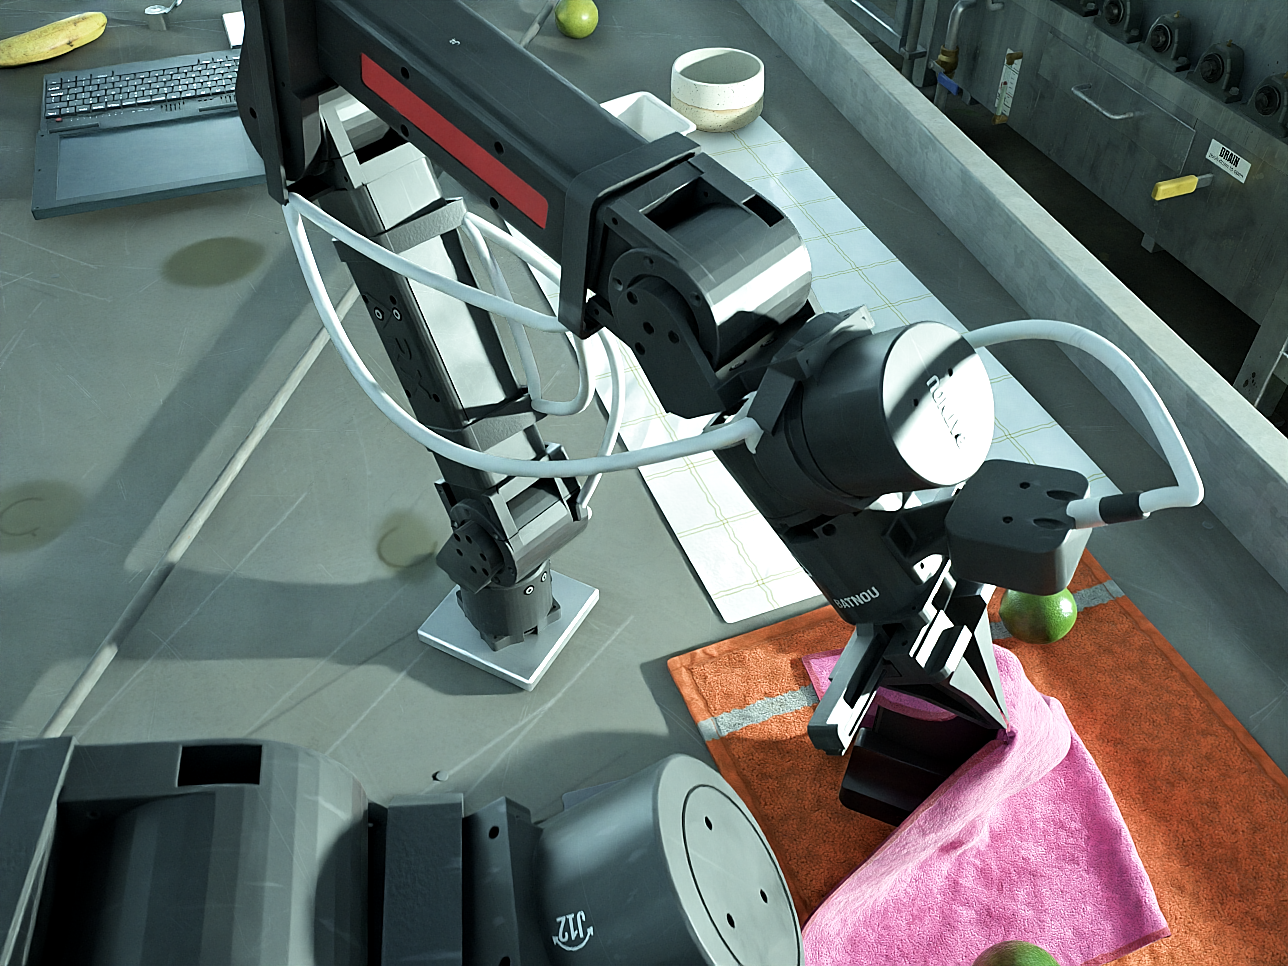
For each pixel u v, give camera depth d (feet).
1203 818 2.288
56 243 3.743
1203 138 6.344
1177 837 2.259
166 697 2.500
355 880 0.807
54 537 2.831
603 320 1.626
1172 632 2.635
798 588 2.719
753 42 4.824
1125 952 2.081
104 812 0.768
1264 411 6.554
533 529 2.261
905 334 1.370
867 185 4.015
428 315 2.057
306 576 2.745
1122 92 6.805
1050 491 1.480
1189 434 2.923
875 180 4.039
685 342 1.472
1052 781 2.332
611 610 2.675
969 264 3.676
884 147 4.123
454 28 1.682
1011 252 3.504
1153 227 6.868
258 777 0.835
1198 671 2.558
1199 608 2.685
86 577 2.740
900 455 1.347
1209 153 6.329
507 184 1.628
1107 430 3.120
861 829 2.268
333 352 3.348
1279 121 5.881
